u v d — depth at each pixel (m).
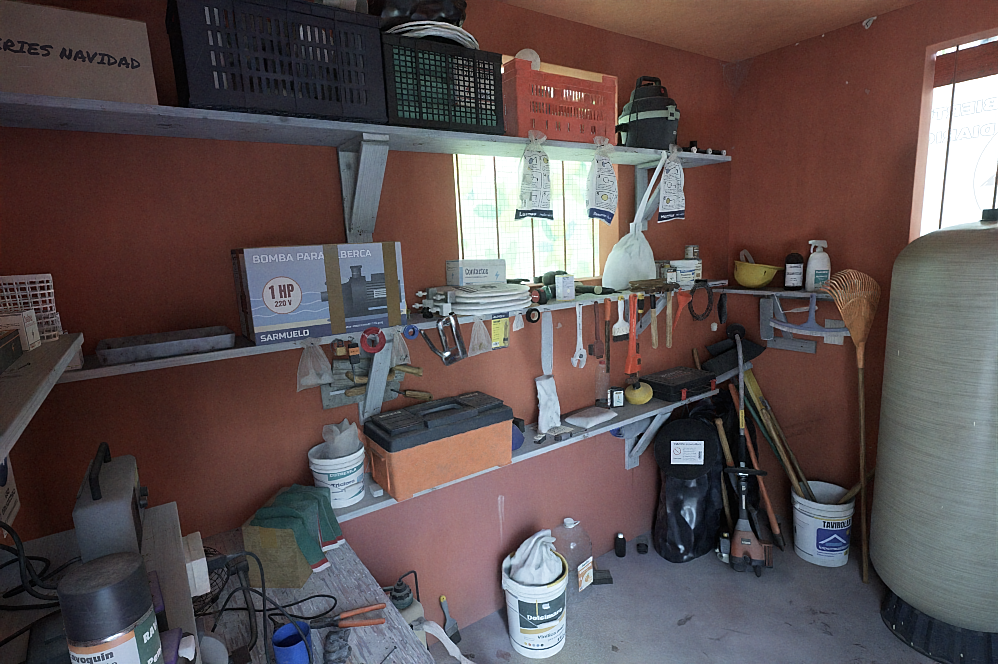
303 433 1.961
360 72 1.603
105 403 1.605
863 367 2.581
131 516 0.831
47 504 1.553
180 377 1.711
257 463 1.880
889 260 2.670
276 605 1.159
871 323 2.635
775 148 3.057
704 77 3.046
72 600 0.446
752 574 2.793
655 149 2.472
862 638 2.324
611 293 2.507
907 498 2.146
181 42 1.353
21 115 1.309
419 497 2.283
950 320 1.935
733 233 3.344
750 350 3.228
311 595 1.473
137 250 1.605
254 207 1.776
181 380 1.713
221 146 1.699
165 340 1.648
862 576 2.733
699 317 2.797
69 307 1.528
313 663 1.229
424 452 1.886
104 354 1.376
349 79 1.607
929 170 2.595
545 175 2.028
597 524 2.975
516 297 1.999
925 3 2.414
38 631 0.650
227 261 1.749
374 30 1.611
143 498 0.954
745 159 3.212
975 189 2.465
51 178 1.472
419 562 2.323
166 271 1.654
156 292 1.645
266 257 1.557
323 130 1.637
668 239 3.034
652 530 3.256
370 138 1.711
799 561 2.882
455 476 1.982
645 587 2.733
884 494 2.266
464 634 2.467
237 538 1.790
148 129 1.513
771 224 3.137
